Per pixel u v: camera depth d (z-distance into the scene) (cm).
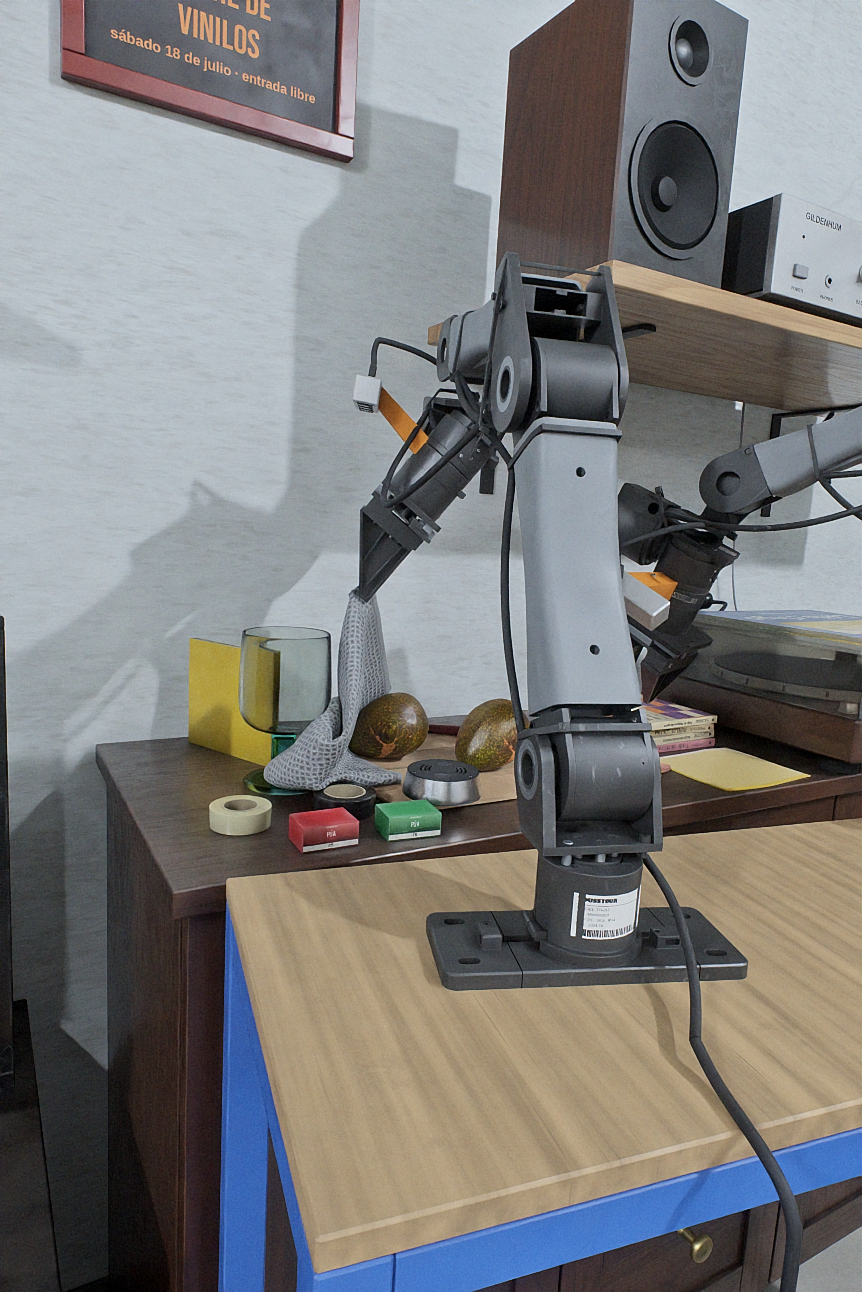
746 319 82.6
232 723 91.4
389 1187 32.1
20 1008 92.3
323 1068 38.9
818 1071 40.7
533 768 48.9
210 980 62.5
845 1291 118.1
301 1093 37.1
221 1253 61.4
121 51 84.1
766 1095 38.8
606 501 53.6
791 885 62.8
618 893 47.3
